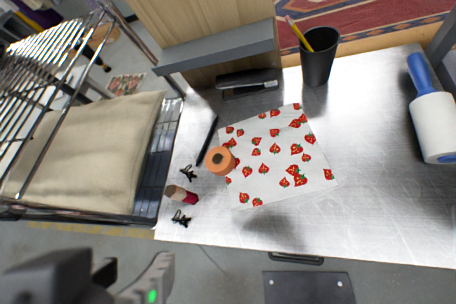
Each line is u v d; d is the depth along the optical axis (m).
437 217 0.271
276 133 0.409
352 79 0.407
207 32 0.400
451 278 0.852
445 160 0.275
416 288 0.872
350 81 0.407
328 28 0.361
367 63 0.412
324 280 0.977
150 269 0.147
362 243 0.285
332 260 1.012
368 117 0.362
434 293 0.849
